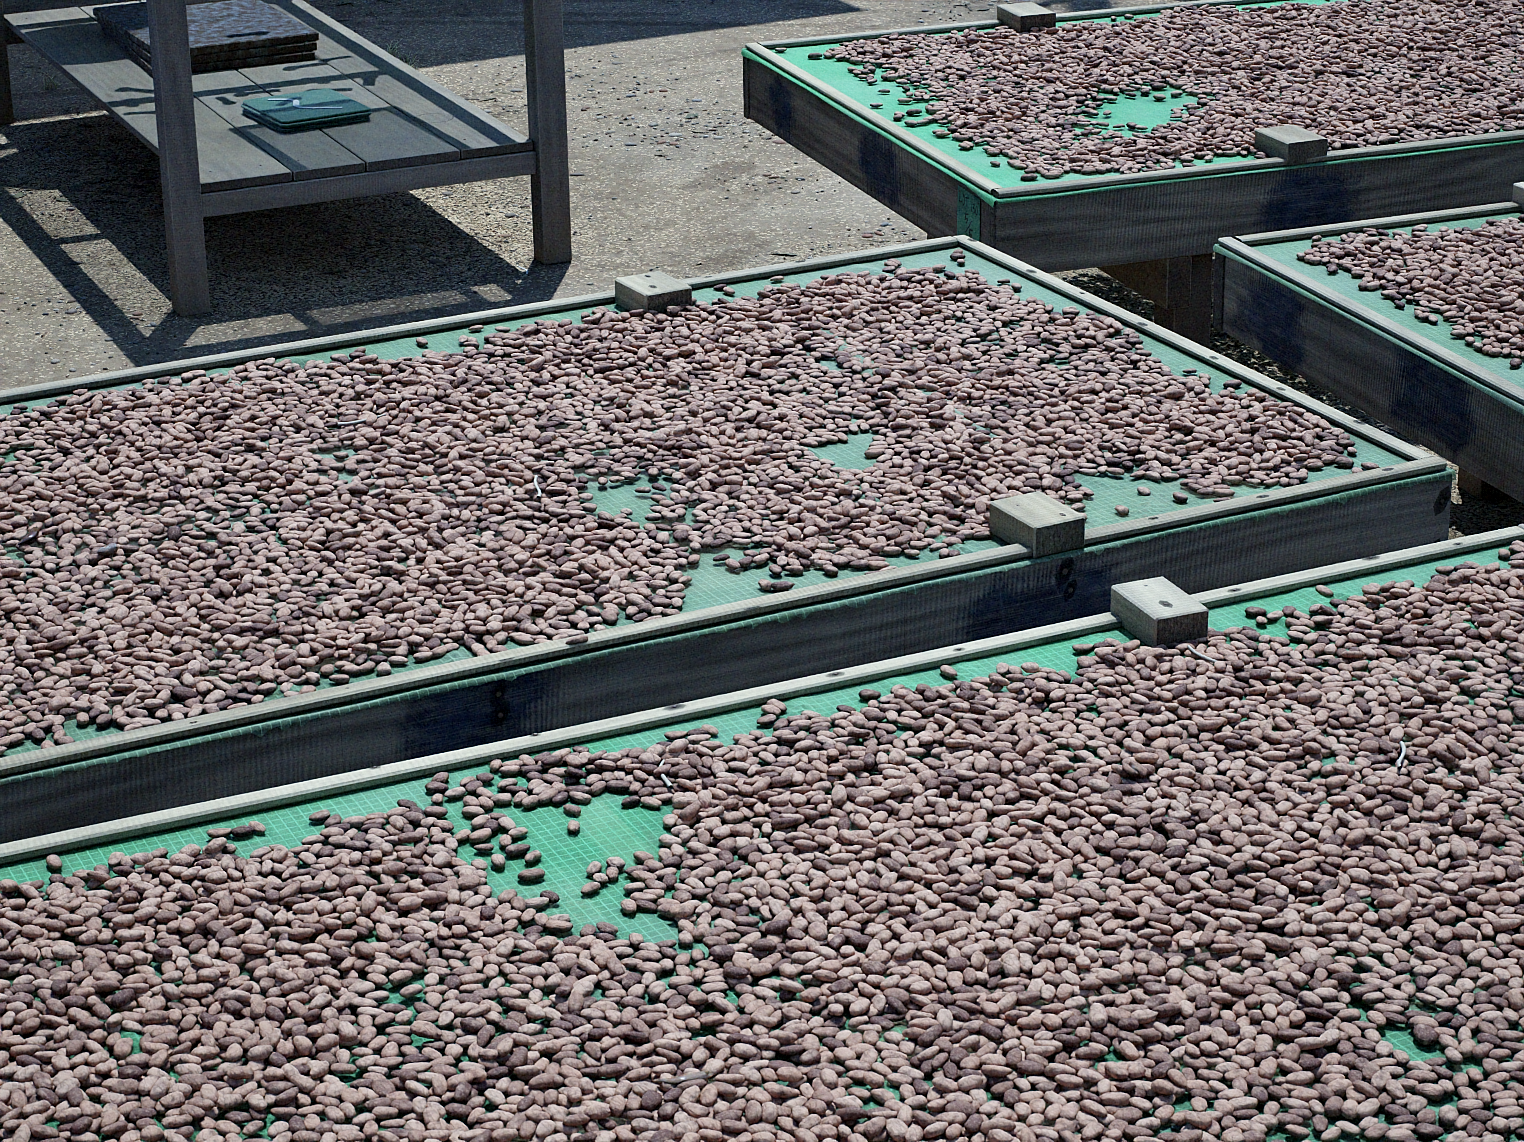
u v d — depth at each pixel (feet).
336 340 14.691
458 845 10.032
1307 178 17.391
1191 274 17.587
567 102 25.094
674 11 28.159
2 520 12.641
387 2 28.701
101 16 23.700
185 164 19.703
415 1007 9.037
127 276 20.864
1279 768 10.387
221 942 9.359
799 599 11.756
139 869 9.842
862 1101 8.582
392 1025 9.014
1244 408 13.773
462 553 12.194
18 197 22.710
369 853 9.919
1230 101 18.630
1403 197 17.651
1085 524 12.514
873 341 14.604
